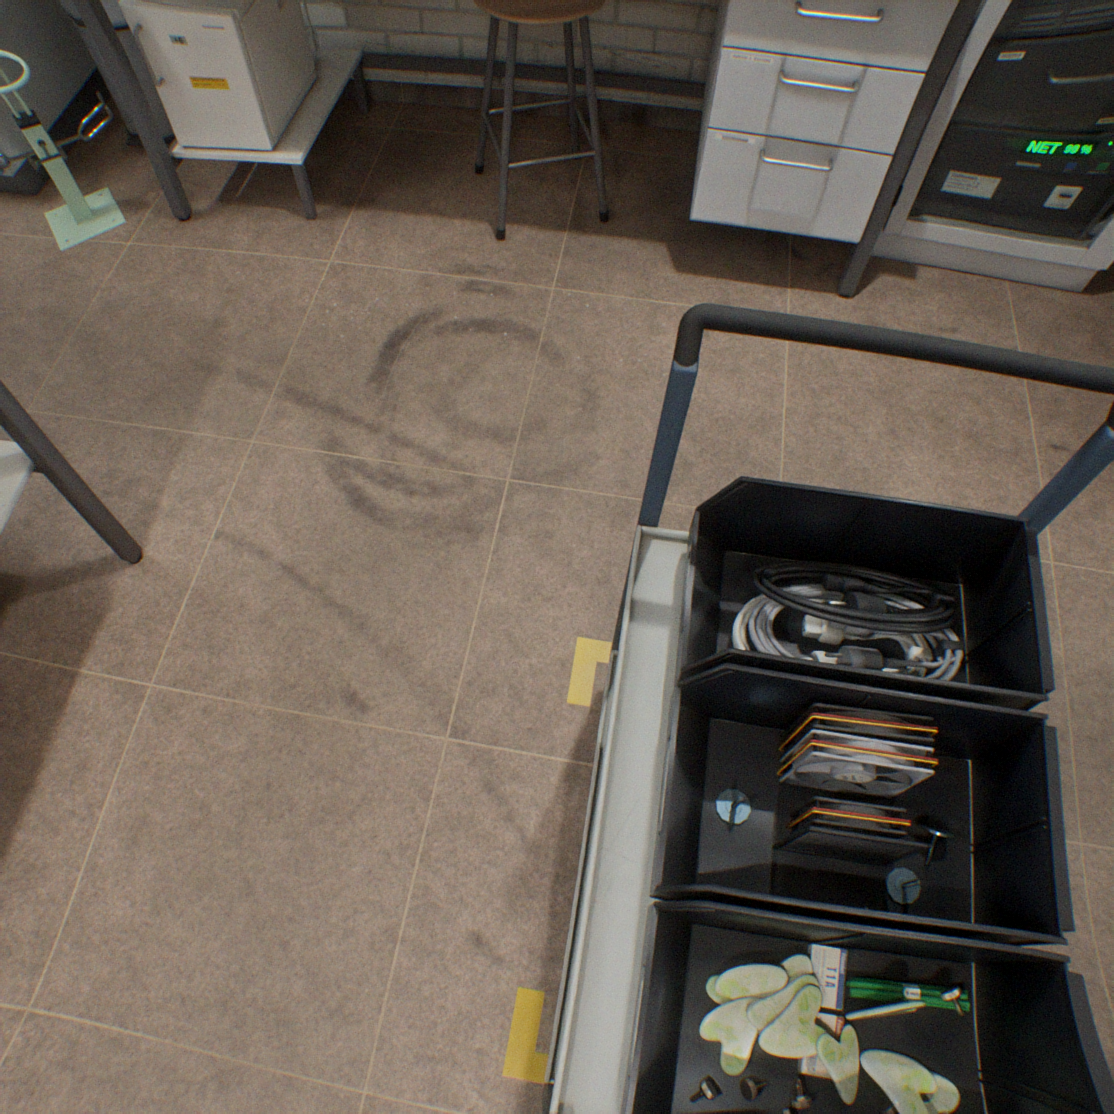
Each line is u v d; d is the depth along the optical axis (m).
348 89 2.429
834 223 1.817
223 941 1.344
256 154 2.022
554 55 2.238
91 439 1.843
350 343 1.971
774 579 0.933
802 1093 0.717
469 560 1.686
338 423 1.857
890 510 0.870
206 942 1.343
